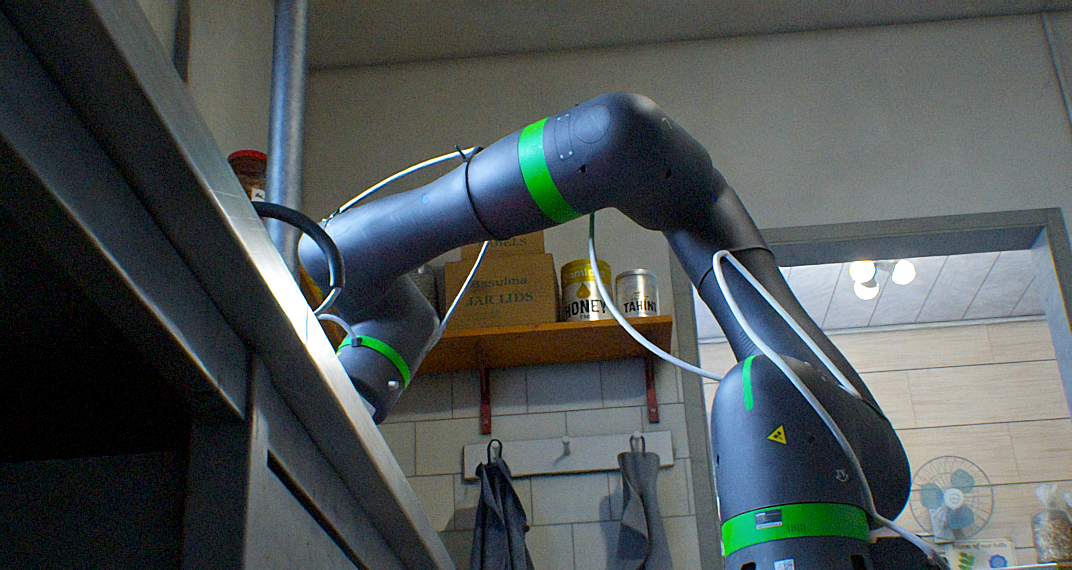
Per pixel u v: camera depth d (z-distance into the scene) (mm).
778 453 1139
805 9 3683
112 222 589
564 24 3690
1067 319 3334
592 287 3253
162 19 2549
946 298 6453
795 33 3780
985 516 6289
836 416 1167
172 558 793
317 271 1626
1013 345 6667
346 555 1102
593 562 3137
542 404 3324
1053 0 3704
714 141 3637
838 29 3777
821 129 3632
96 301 619
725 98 3697
